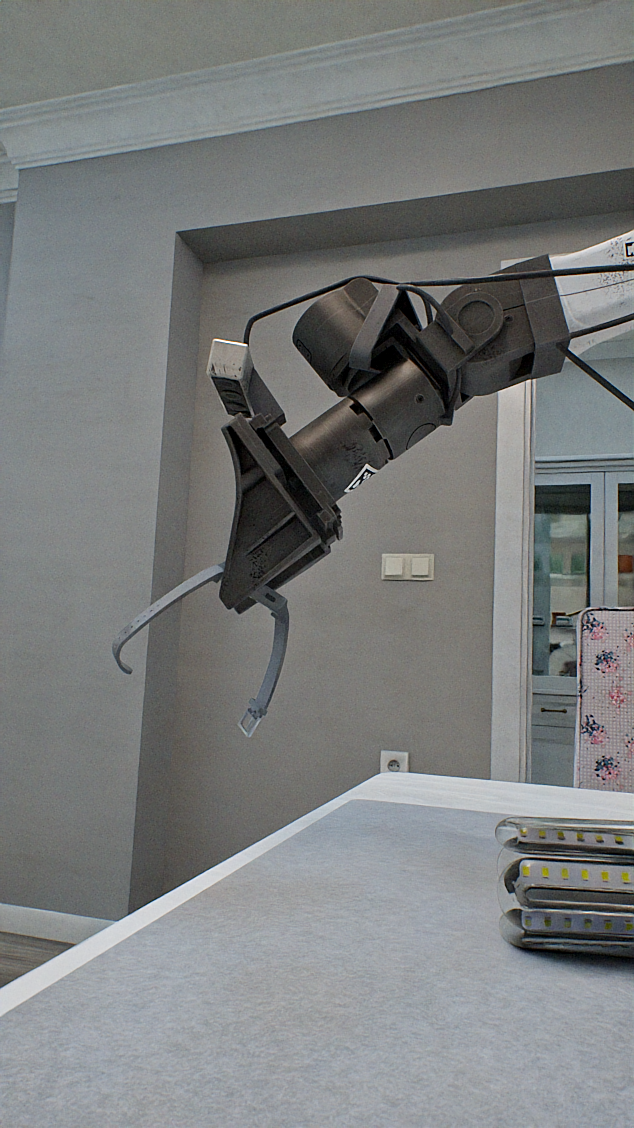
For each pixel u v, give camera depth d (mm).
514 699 2250
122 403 2541
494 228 2454
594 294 513
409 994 269
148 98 2543
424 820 569
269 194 2471
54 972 282
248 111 2495
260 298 2674
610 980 291
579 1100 209
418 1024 247
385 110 2384
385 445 541
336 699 2422
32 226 2739
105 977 272
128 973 276
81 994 258
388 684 2379
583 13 2144
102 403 2564
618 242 515
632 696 1052
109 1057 219
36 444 2623
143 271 2578
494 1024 250
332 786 2393
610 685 1066
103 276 2624
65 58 2438
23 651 2539
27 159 2757
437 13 2206
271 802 2444
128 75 2494
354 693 2407
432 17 2220
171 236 2562
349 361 547
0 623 2579
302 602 2494
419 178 2324
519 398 2351
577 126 2200
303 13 2226
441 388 553
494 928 341
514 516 2313
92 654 2461
